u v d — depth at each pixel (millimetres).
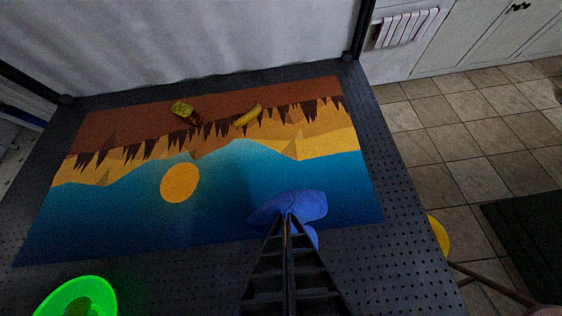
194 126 779
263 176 660
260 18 718
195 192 649
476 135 1430
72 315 469
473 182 1277
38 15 634
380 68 1448
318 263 137
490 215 1142
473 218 1179
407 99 1645
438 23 1177
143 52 785
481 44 1376
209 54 838
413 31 1148
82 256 594
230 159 703
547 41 1442
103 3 622
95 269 576
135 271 563
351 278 505
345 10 727
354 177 627
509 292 693
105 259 587
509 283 1020
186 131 784
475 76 1690
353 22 771
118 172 721
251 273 126
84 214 657
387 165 640
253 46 817
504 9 1166
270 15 715
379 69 1455
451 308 459
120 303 529
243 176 667
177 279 543
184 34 750
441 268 497
